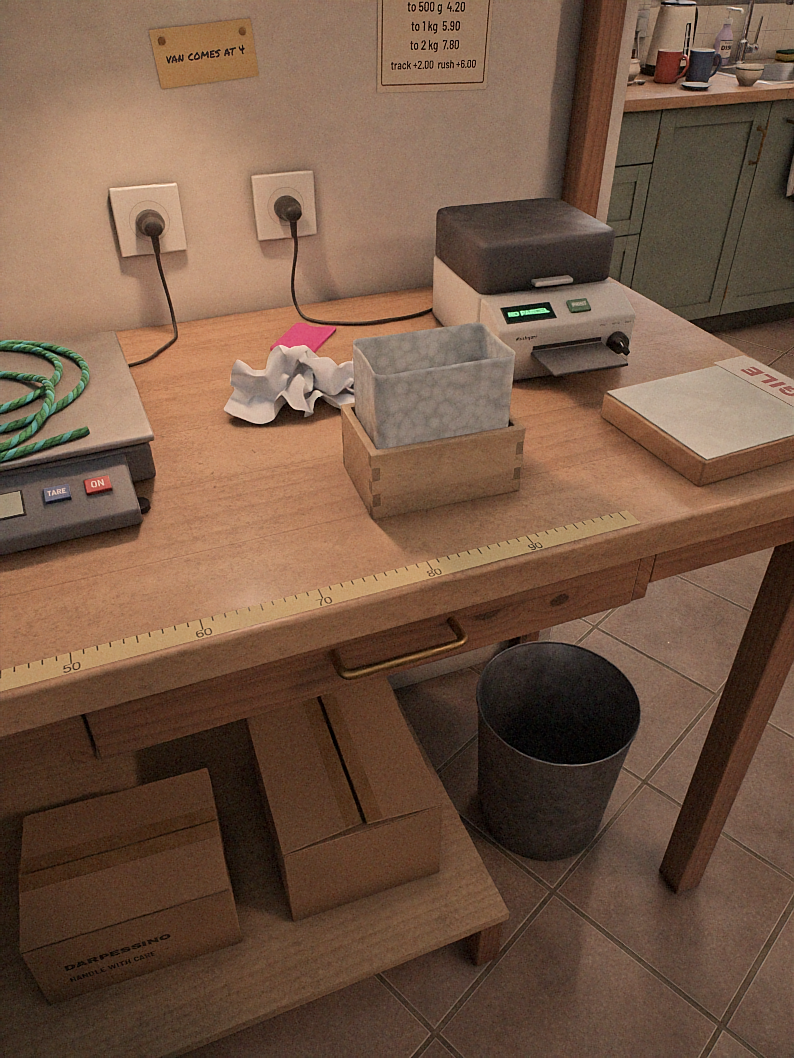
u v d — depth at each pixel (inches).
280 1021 47.60
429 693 68.06
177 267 42.57
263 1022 47.55
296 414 35.62
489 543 28.12
